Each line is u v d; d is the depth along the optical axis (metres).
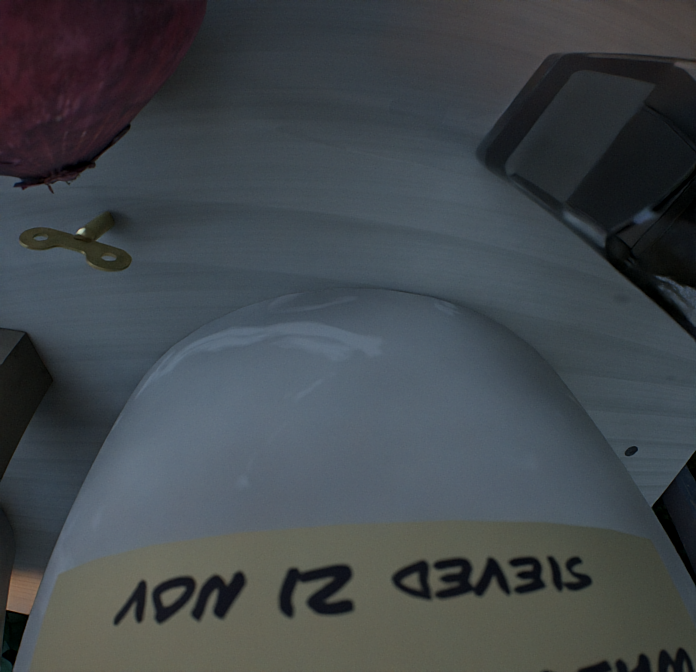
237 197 0.120
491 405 0.104
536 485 0.085
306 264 0.140
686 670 0.059
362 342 0.117
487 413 0.100
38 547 0.249
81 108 0.051
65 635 0.064
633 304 0.158
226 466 0.085
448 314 0.142
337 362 0.108
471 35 0.084
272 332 0.124
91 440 0.185
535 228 0.135
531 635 0.059
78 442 0.185
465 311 0.150
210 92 0.092
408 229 0.134
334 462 0.083
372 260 0.141
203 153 0.106
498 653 0.056
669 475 0.245
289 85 0.094
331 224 0.131
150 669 0.054
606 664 0.056
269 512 0.075
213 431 0.095
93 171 0.102
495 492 0.081
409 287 0.150
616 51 0.083
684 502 0.498
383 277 0.146
